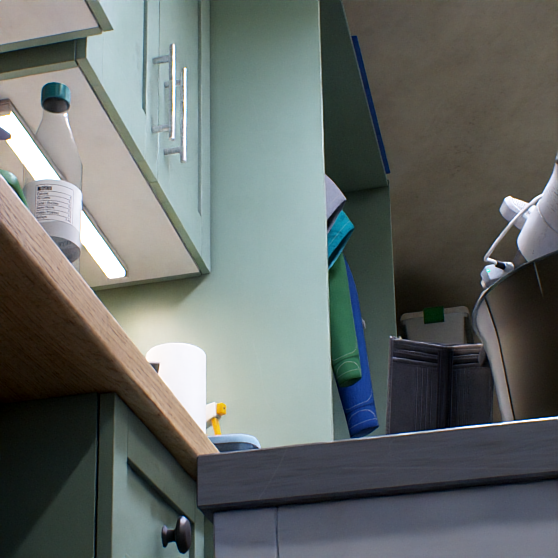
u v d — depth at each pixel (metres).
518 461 0.846
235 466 0.890
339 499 0.878
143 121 2.176
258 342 2.502
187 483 1.567
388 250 3.881
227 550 0.884
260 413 2.458
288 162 2.601
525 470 0.843
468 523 0.852
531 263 1.283
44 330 1.180
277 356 2.484
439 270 5.512
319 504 0.879
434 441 0.863
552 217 1.669
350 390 2.921
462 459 0.855
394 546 0.858
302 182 2.580
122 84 2.072
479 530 0.849
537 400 1.279
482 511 0.852
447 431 0.863
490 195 4.935
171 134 2.206
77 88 1.970
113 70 2.030
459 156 4.668
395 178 4.797
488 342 1.373
